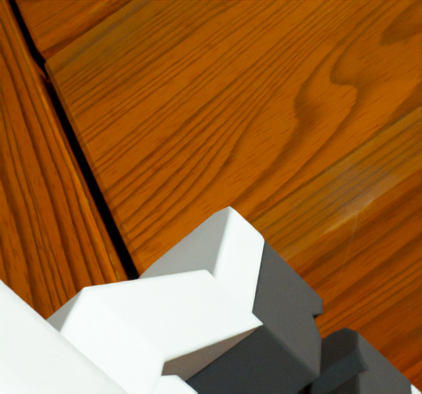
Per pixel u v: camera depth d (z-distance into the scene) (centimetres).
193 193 24.9
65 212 27.5
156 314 6.1
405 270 21.3
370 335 22.2
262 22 29.6
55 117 32.7
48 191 28.8
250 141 25.3
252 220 21.2
